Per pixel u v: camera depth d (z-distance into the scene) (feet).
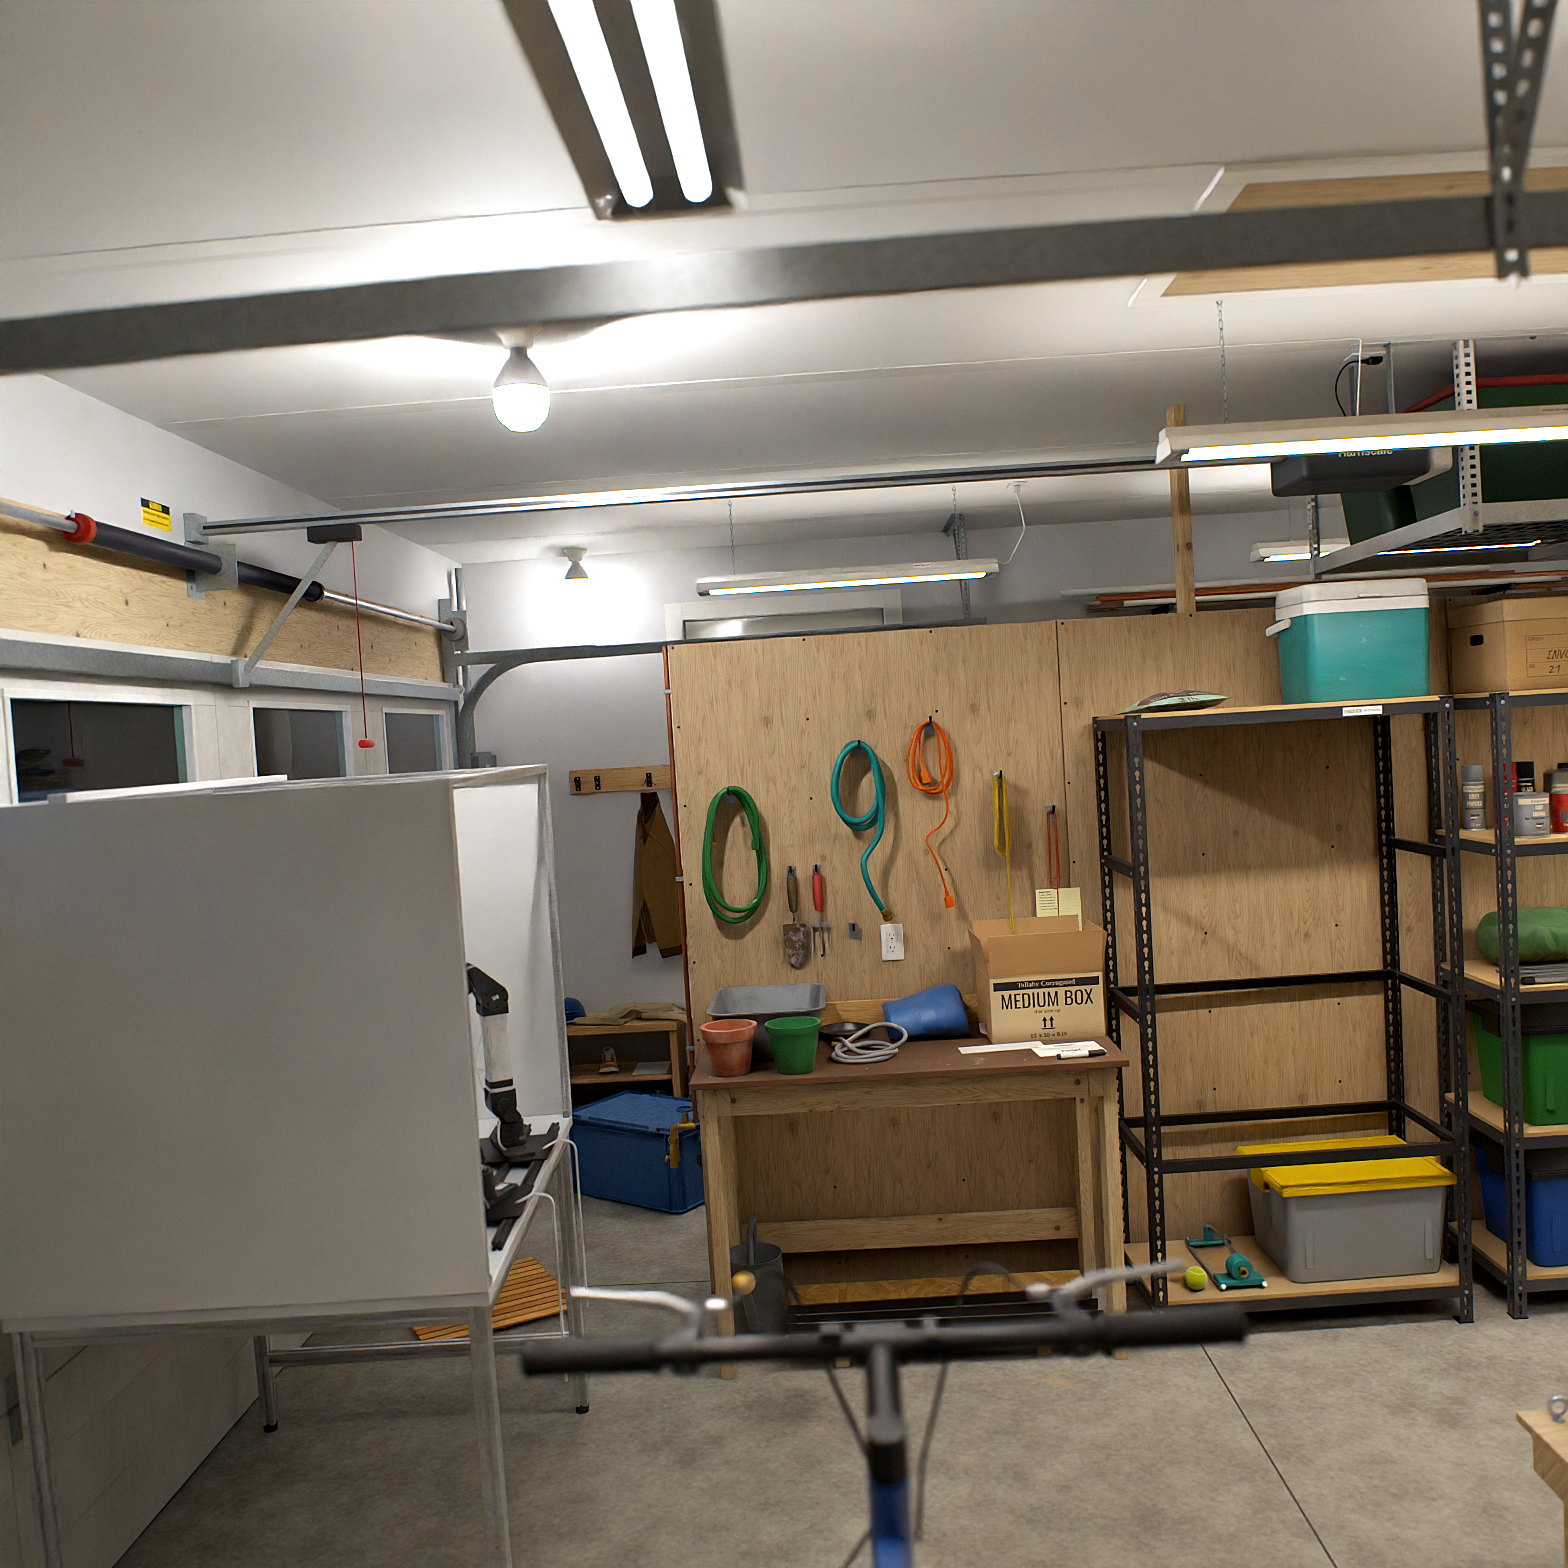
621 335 10.284
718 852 14.062
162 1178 7.960
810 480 12.304
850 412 13.281
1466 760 13.768
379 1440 11.574
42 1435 8.065
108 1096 7.933
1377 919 13.868
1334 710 12.229
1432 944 13.860
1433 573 21.272
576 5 3.424
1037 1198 14.110
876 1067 12.292
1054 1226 13.859
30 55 5.636
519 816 11.790
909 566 17.675
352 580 16.959
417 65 5.997
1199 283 9.746
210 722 12.395
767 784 14.015
